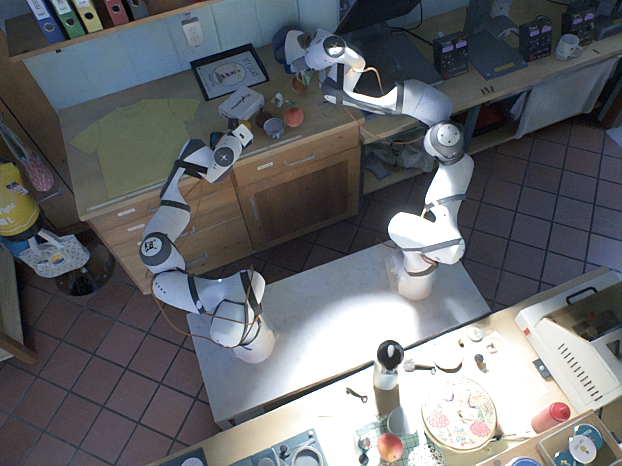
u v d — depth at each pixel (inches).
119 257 90.52
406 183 120.52
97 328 104.93
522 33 97.15
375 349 71.77
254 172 86.72
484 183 119.29
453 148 61.29
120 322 105.45
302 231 107.82
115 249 88.34
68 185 106.03
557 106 109.64
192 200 86.22
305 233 108.94
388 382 58.10
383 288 76.74
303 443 58.04
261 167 86.38
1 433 94.66
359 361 70.98
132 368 99.99
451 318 73.62
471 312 73.94
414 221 64.69
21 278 112.29
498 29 92.73
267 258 111.72
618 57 104.41
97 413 95.71
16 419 95.94
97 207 78.92
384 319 74.09
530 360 62.72
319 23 98.76
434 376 62.31
